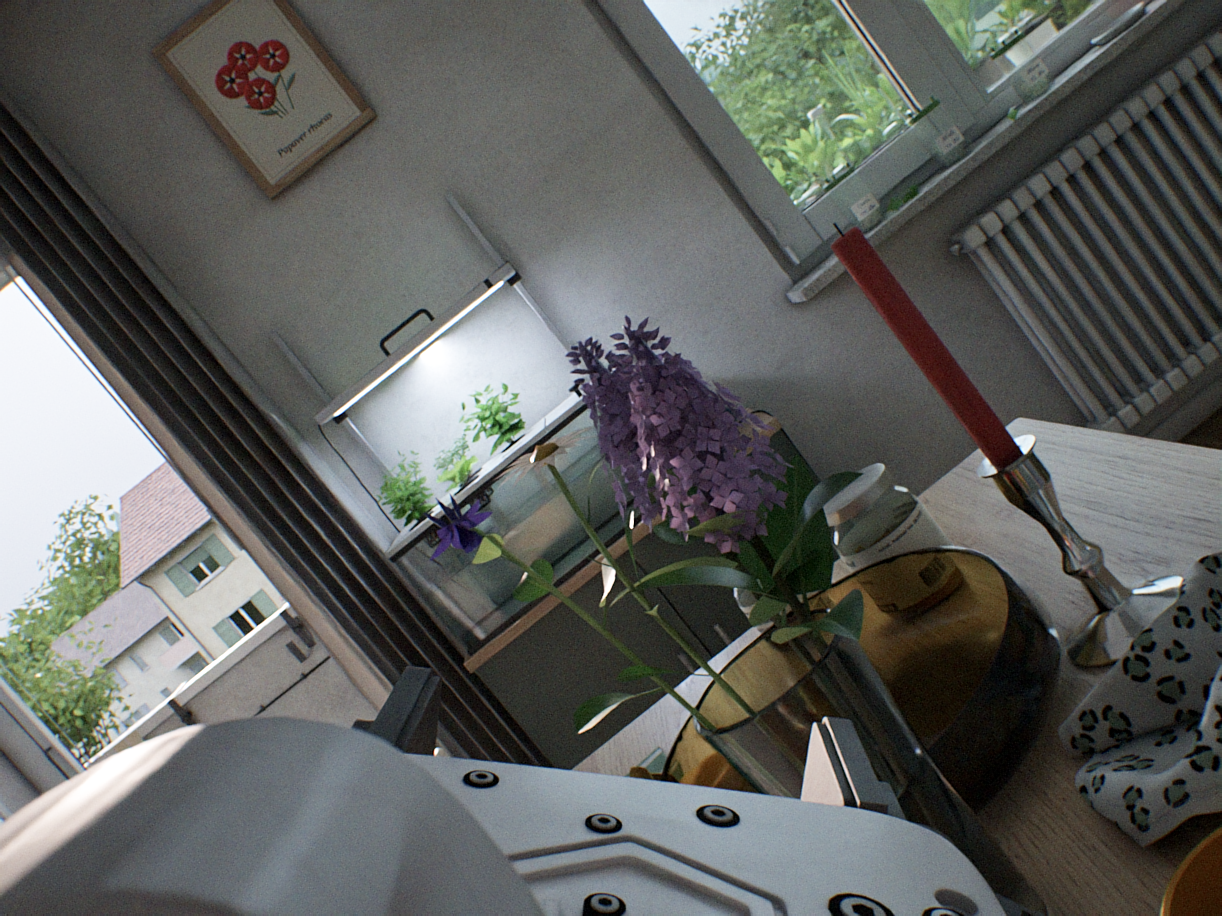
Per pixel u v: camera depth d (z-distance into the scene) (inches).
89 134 100.95
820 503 19.46
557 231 104.61
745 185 106.09
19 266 97.02
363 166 102.84
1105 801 23.66
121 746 172.41
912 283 107.35
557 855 5.58
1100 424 105.60
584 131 103.86
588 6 104.27
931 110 101.45
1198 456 35.19
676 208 105.13
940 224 106.96
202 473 100.63
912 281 107.33
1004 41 101.62
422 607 104.02
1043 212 105.01
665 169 104.70
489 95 102.96
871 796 7.79
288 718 1.98
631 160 104.41
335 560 100.71
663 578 20.49
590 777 6.48
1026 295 105.76
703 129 105.30
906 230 106.80
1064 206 105.07
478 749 104.40
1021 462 28.63
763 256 106.13
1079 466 40.60
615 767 46.27
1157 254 103.98
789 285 106.57
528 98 103.22
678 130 104.42
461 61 102.49
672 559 94.31
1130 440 39.55
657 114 104.15
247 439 97.58
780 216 106.60
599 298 105.49
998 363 108.70
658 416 18.70
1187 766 22.05
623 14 103.76
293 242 103.10
